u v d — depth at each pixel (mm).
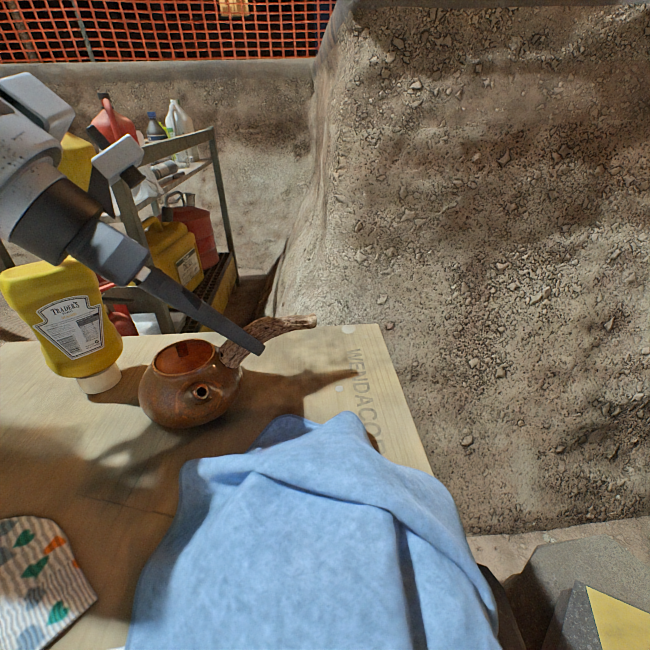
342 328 477
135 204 1041
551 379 993
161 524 257
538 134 828
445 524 228
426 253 941
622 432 1023
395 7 708
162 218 1646
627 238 966
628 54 769
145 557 238
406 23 728
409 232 910
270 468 216
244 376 396
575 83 789
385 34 733
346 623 160
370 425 332
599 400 998
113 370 382
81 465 301
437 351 986
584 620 589
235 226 2682
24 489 283
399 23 727
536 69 775
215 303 1753
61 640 202
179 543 223
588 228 958
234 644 171
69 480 289
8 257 1013
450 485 988
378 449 309
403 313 971
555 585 716
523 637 648
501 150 836
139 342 458
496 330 992
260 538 188
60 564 230
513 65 769
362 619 162
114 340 369
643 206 933
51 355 333
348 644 156
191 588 192
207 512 239
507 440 996
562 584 717
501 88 781
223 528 198
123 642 200
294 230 2148
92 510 267
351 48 811
